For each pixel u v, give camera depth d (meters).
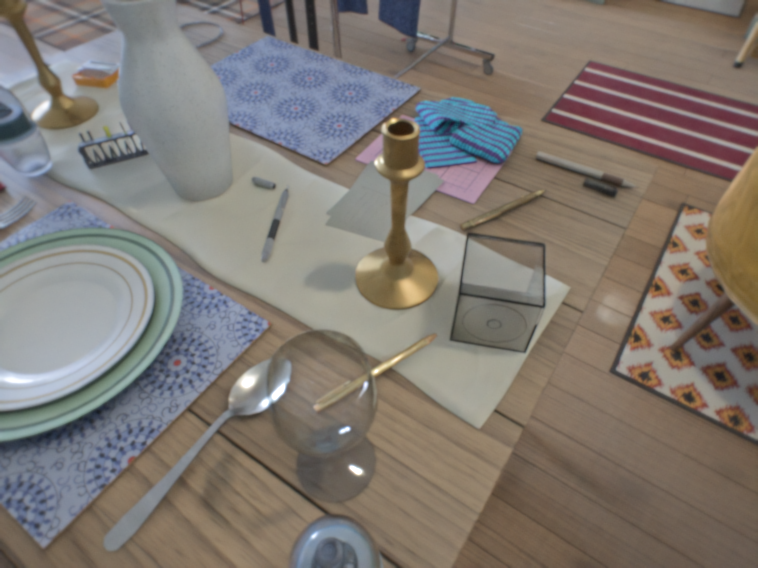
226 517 0.382
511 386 0.458
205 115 0.530
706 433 1.207
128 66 0.491
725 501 1.105
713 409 1.243
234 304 0.511
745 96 2.247
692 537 1.056
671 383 1.289
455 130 0.718
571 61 2.448
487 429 0.431
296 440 0.422
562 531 1.061
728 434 1.207
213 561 0.363
